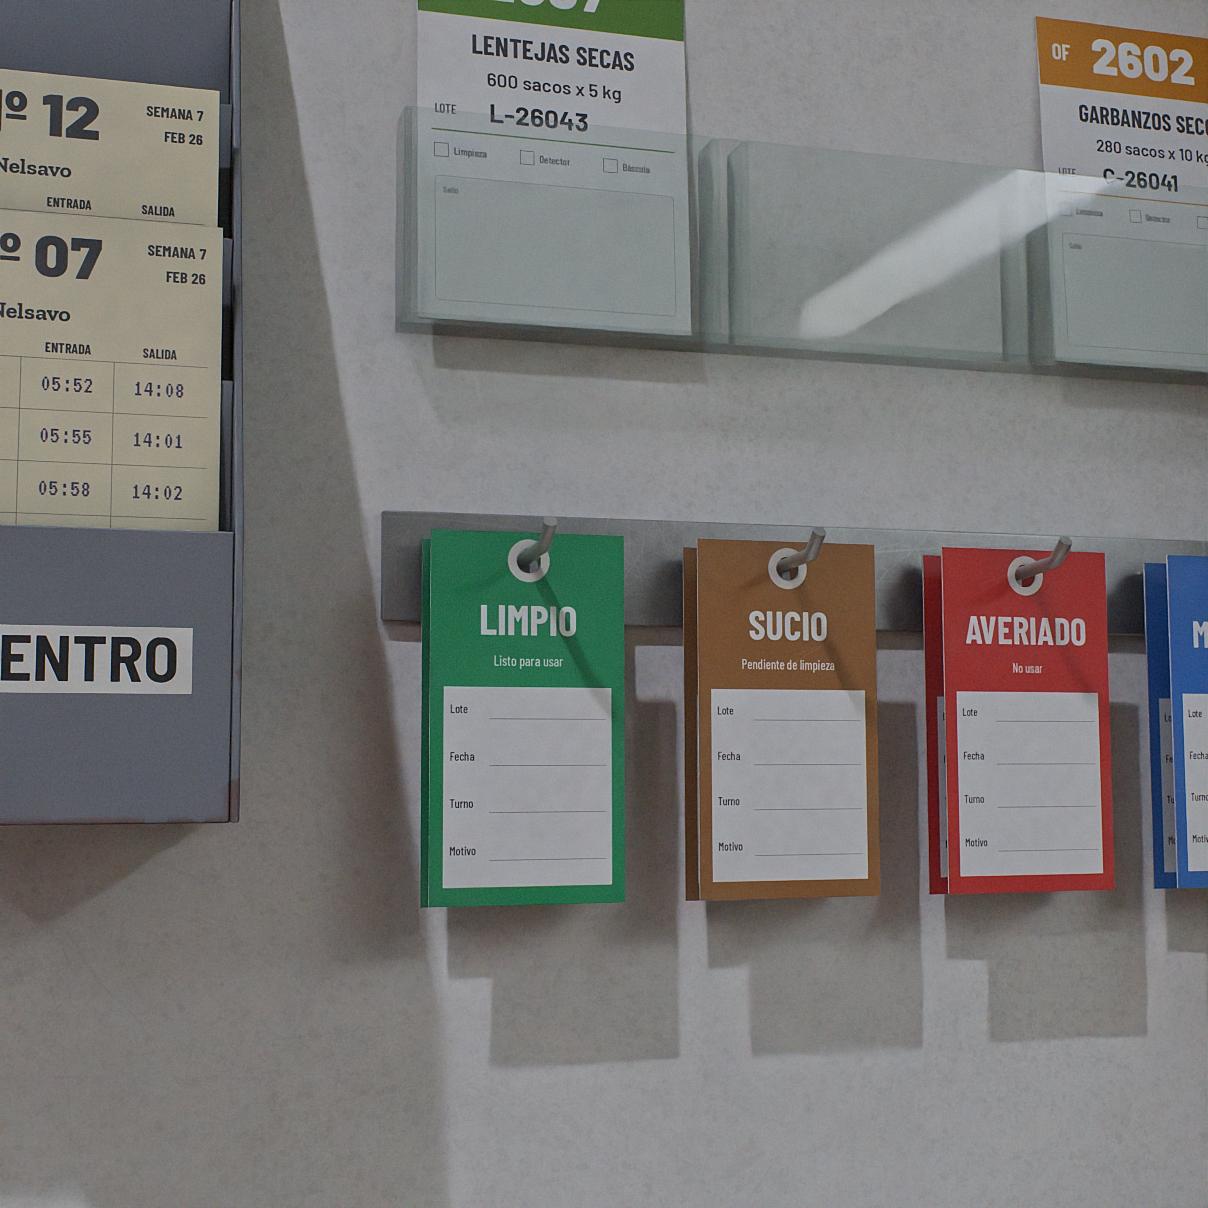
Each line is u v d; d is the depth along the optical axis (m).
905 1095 0.673
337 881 0.621
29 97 0.562
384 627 0.633
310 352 0.635
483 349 0.653
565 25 0.671
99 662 0.526
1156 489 0.729
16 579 0.522
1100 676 0.681
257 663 0.620
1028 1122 0.687
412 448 0.642
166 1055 0.599
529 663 0.617
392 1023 0.622
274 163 0.637
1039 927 0.696
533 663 0.618
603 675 0.625
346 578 0.631
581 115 0.667
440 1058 0.625
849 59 0.706
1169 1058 0.707
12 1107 0.584
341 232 0.642
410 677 0.634
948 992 0.682
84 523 0.539
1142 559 0.719
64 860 0.596
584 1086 0.639
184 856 0.607
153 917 0.602
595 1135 0.638
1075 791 0.673
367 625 0.632
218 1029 0.605
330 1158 0.611
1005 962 0.690
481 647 0.613
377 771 0.628
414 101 0.654
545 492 0.655
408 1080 0.621
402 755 0.631
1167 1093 0.705
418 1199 0.619
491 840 0.608
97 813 0.523
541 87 0.664
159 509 0.545
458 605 0.612
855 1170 0.665
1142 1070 0.703
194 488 0.549
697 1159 0.648
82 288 0.548
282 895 0.615
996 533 0.702
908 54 0.714
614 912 0.648
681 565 0.663
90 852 0.598
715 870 0.630
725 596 0.640
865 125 0.706
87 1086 0.591
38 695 0.521
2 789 0.516
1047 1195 0.686
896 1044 0.674
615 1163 0.639
